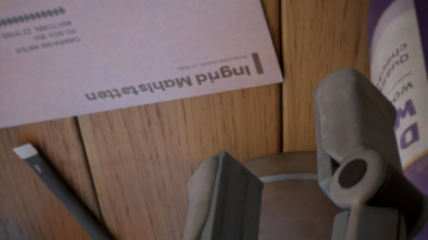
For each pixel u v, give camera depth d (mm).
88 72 422
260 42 400
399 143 287
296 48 402
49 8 395
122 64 416
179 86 424
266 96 427
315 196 425
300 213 417
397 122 295
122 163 473
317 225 410
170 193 488
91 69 420
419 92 293
